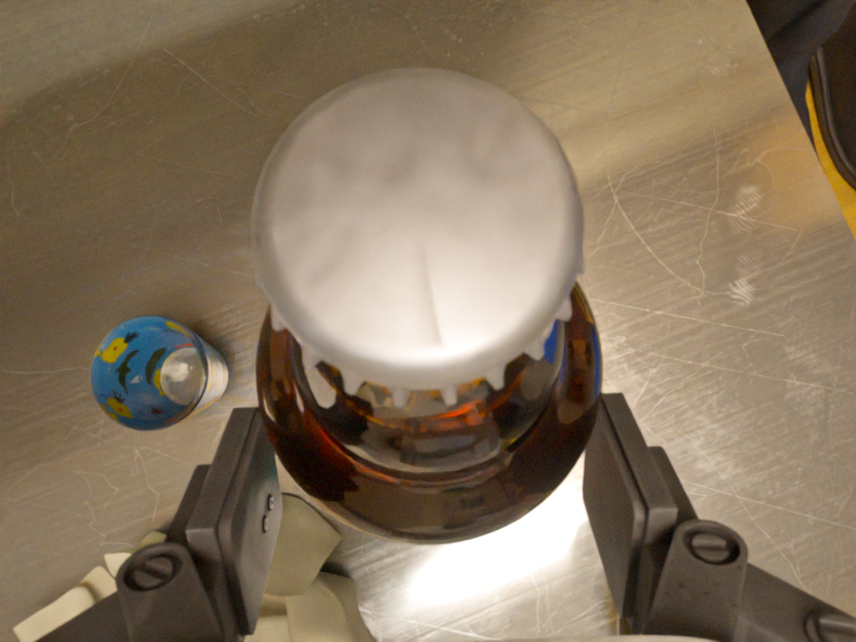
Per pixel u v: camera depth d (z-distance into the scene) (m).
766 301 0.373
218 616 0.127
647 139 0.381
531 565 0.356
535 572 0.355
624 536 0.136
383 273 0.063
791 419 0.367
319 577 0.322
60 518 0.352
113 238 0.368
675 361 0.368
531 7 0.387
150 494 0.355
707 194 0.378
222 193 0.372
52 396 0.359
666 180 0.378
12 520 0.352
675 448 0.364
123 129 0.374
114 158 0.372
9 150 0.371
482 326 0.062
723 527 0.126
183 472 0.356
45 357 0.361
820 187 0.380
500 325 0.062
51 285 0.364
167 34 0.380
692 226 0.376
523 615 0.353
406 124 0.066
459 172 0.065
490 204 0.064
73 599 0.337
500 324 0.062
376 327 0.062
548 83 0.382
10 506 0.352
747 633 0.116
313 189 0.064
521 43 0.384
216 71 0.379
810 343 0.371
